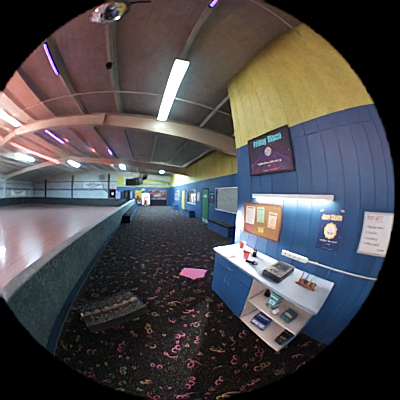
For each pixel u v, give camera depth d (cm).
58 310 57.4
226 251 179.2
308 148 94.6
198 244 433.4
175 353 64.2
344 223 53.1
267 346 49.1
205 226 687.9
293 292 64.6
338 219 60.4
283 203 134.1
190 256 341.8
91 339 51.4
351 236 41.6
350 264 32.4
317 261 75.5
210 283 215.9
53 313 44.6
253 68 136.6
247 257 147.9
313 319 40.2
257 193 178.9
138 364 38.3
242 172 211.6
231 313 129.8
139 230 577.7
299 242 104.8
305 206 102.9
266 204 158.1
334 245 59.4
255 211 178.8
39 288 47.0
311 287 57.5
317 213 87.2
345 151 49.2
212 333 96.1
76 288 130.2
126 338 76.0
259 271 114.6
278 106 120.8
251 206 187.5
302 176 106.6
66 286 103.1
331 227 67.4
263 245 159.5
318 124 73.7
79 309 87.4
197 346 75.7
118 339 70.1
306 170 100.8
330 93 40.3
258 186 176.9
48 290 60.9
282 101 111.7
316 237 84.2
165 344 78.0
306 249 93.5
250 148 186.7
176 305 155.9
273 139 140.9
